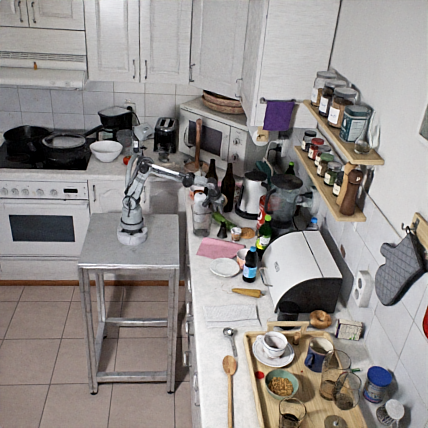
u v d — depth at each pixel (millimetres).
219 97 2870
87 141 2890
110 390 2572
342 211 1747
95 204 2911
